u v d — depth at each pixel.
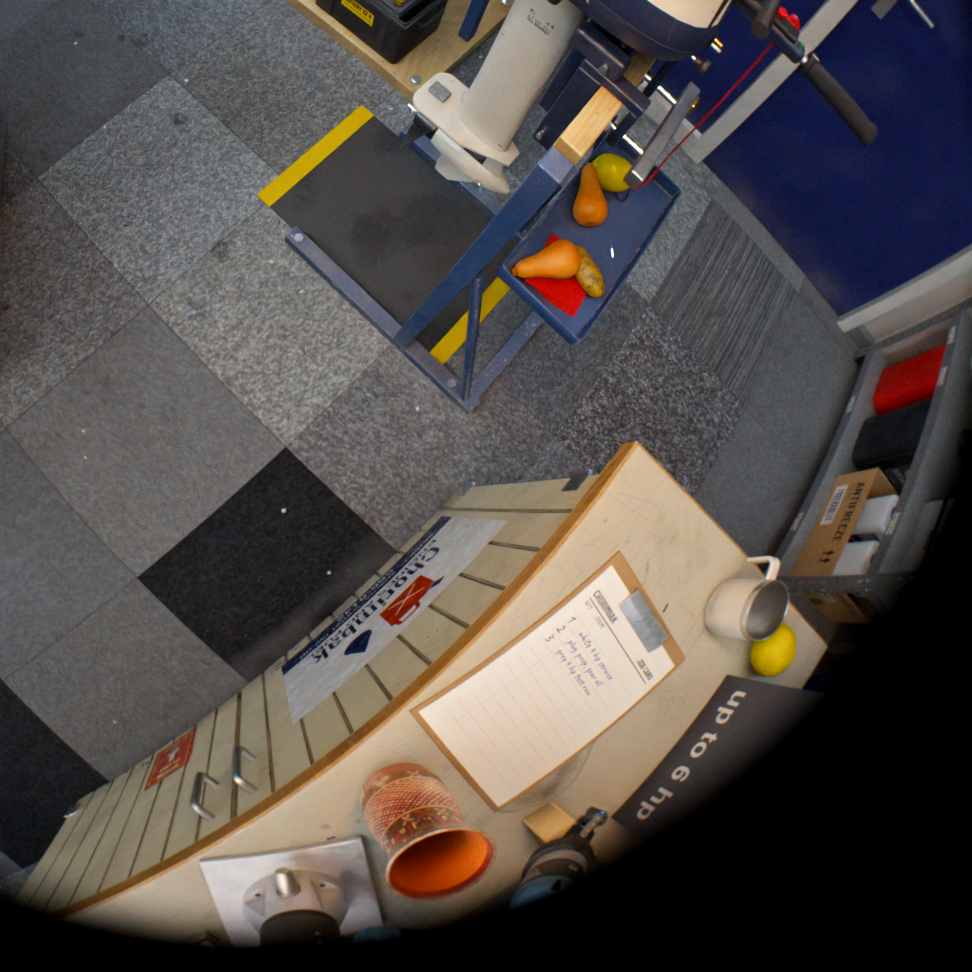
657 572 0.657
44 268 1.763
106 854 0.676
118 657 1.353
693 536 0.673
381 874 0.484
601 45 0.806
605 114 0.830
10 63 2.031
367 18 1.923
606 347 1.707
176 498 1.535
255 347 1.697
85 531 1.488
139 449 1.581
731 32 1.569
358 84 2.023
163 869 0.489
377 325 1.696
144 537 1.490
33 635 1.361
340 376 1.672
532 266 1.112
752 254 1.830
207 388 1.651
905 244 1.338
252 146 1.927
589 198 1.149
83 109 1.965
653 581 0.652
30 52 2.049
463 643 0.644
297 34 2.094
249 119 1.963
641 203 1.219
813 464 1.528
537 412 1.635
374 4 1.846
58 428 1.592
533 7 0.917
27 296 1.730
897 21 1.047
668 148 1.978
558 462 1.579
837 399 1.614
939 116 1.049
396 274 1.781
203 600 1.430
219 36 2.083
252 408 1.634
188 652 1.369
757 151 1.725
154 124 1.949
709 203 1.901
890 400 1.394
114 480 1.546
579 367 1.685
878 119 1.253
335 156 1.917
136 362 1.671
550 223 1.196
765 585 0.550
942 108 1.029
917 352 1.446
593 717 0.572
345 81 2.026
